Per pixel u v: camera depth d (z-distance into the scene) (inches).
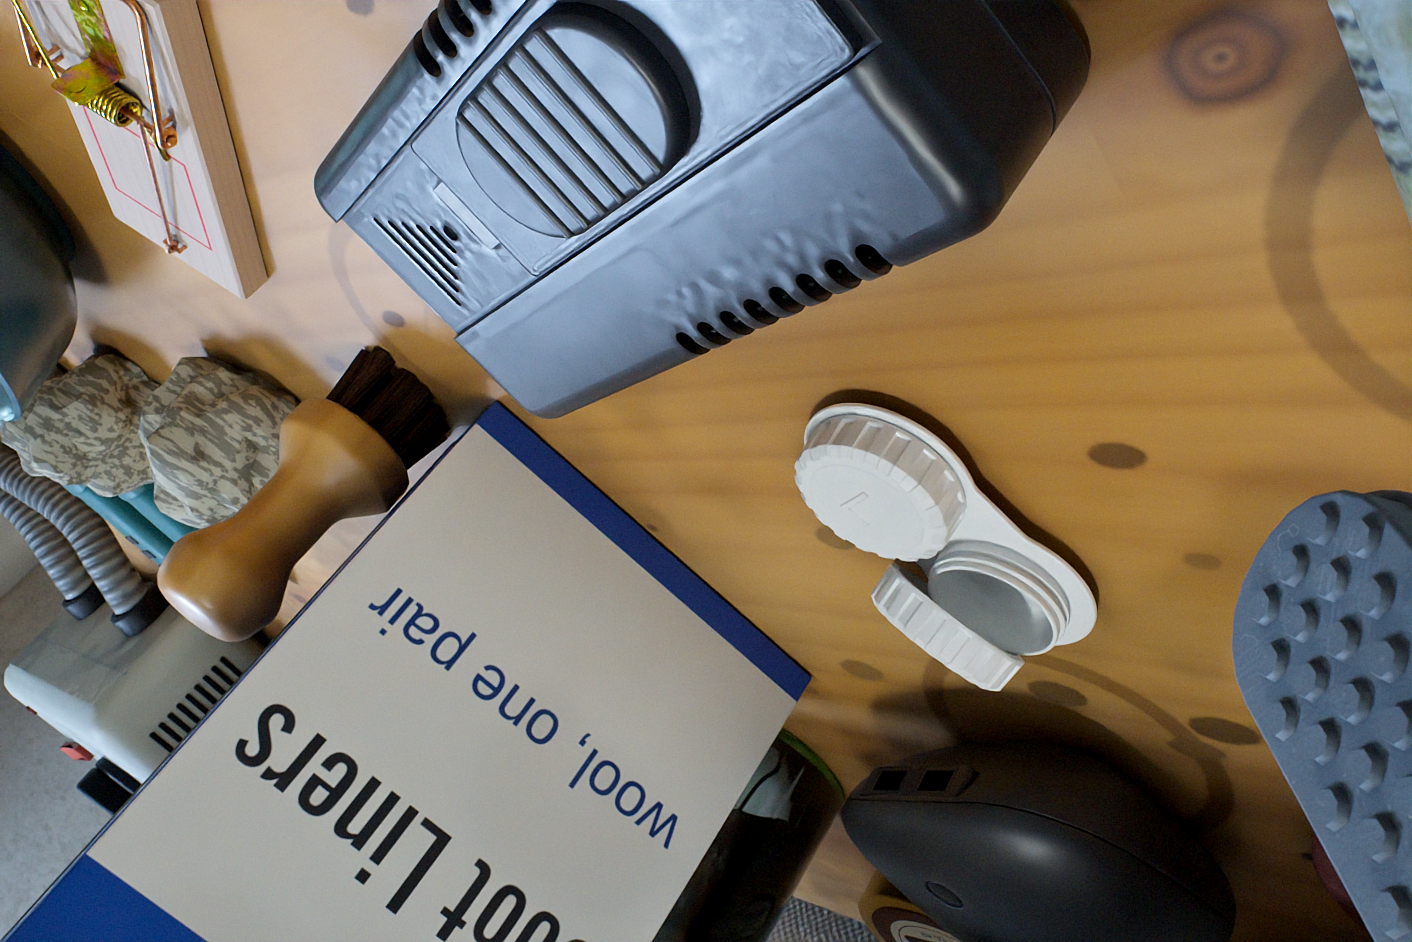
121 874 9.29
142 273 14.64
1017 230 6.63
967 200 4.98
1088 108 5.82
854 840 11.37
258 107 10.15
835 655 11.97
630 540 12.05
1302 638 3.44
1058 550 8.63
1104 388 7.17
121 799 27.64
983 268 6.98
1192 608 8.28
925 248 5.31
